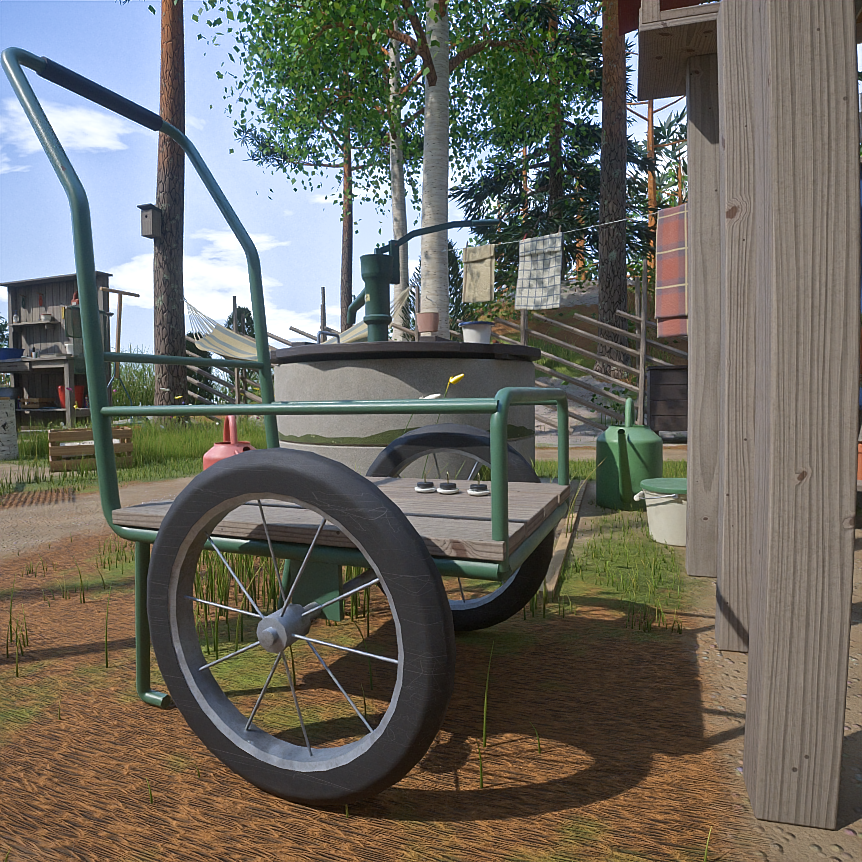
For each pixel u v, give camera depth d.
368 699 0.768
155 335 6.142
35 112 0.741
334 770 0.536
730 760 0.619
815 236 0.488
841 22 0.471
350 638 0.965
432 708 0.497
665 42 1.151
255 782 0.570
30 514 2.002
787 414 0.502
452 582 1.249
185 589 0.616
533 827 0.530
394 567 0.499
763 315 0.534
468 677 0.826
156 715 0.726
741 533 0.872
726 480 0.874
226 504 0.570
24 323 6.923
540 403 0.857
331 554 0.600
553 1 4.229
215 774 0.610
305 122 6.310
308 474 0.527
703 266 1.215
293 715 0.729
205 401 6.511
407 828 0.531
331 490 0.518
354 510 0.510
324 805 0.563
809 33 0.479
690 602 1.101
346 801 0.538
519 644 0.933
